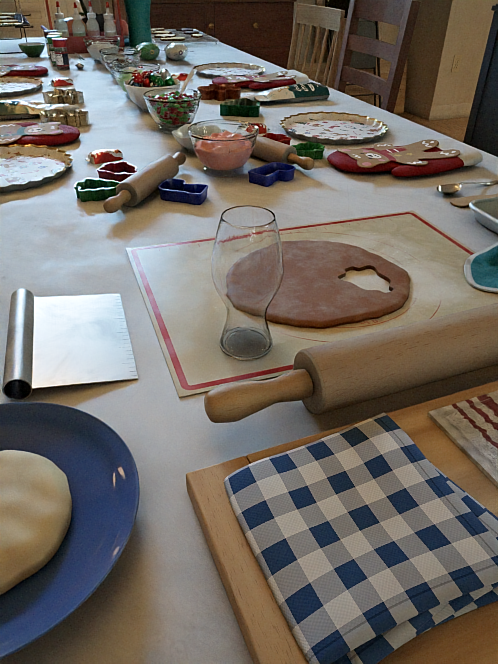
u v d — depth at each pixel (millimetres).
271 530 324
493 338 463
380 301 577
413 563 304
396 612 280
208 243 700
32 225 741
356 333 539
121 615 309
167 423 435
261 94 1374
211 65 1760
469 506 340
